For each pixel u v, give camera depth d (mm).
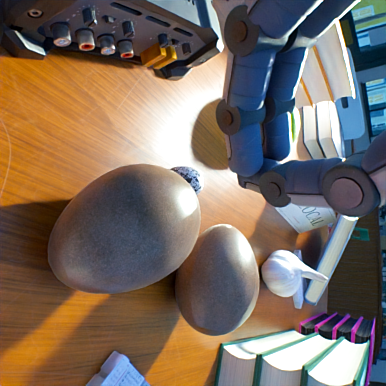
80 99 137
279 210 367
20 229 107
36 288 110
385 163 58
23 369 98
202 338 202
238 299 145
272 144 102
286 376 182
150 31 139
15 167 108
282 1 57
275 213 361
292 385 176
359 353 259
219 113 92
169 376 169
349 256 3617
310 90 447
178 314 183
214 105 253
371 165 61
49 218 118
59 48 127
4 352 94
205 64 247
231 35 74
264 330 300
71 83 133
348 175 68
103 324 134
